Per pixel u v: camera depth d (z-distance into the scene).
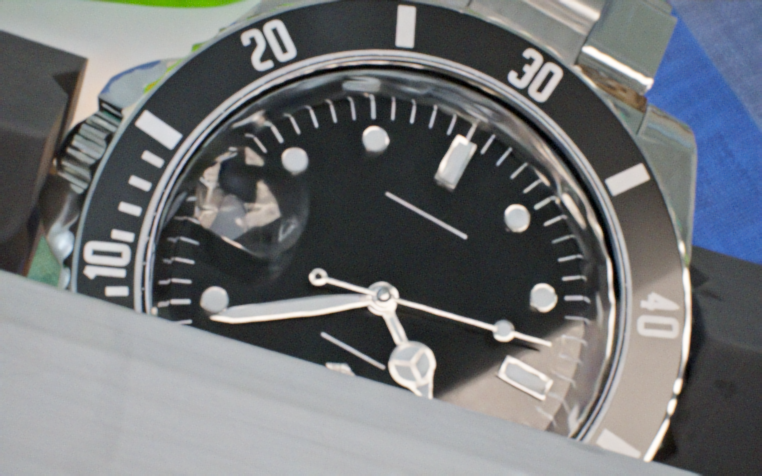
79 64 0.109
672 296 0.103
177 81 0.102
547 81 0.106
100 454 0.057
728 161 0.273
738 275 0.115
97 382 0.061
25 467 0.055
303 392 0.065
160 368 0.063
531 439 0.069
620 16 0.118
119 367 0.062
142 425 0.059
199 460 0.059
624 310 0.102
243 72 0.103
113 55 0.229
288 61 0.103
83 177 0.105
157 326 0.067
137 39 0.232
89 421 0.058
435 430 0.066
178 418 0.060
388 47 0.105
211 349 0.066
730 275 0.114
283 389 0.065
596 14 0.117
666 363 0.102
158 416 0.060
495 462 0.065
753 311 0.110
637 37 0.117
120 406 0.060
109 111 0.107
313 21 0.104
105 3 0.241
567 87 0.106
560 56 0.113
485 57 0.105
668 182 0.109
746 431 0.107
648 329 0.103
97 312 0.066
